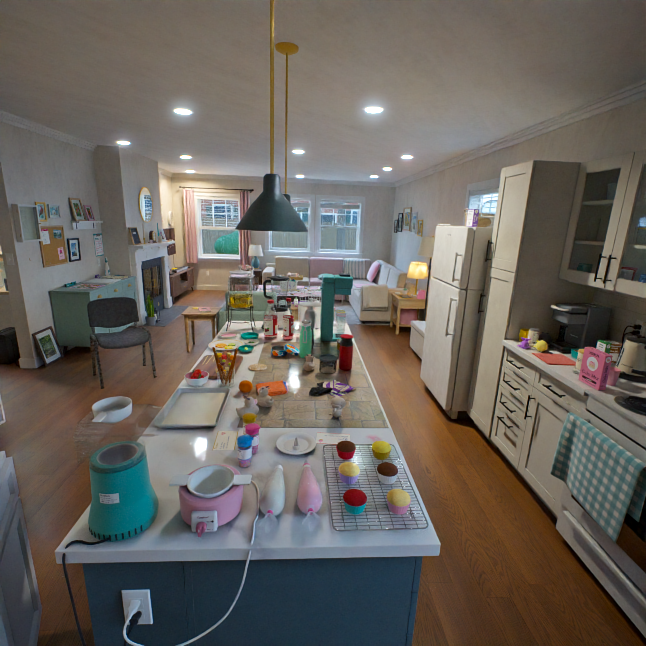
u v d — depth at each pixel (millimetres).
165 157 6276
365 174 7504
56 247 4600
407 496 1067
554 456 2083
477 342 3246
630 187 2134
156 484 1167
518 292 2733
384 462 1217
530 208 2585
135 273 5872
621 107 2582
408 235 7728
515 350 2640
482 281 3159
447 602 1805
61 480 2522
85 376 4127
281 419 1569
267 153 5513
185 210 8598
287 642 1083
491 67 2246
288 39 1993
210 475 1108
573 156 3033
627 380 2129
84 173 5178
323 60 2238
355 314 7315
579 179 2531
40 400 3570
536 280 2718
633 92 2436
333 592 1047
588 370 2037
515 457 2668
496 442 2928
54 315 4567
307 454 1345
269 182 1255
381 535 1009
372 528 1031
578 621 1741
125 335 4026
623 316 2525
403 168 6490
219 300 8120
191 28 1916
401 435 3213
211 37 2004
